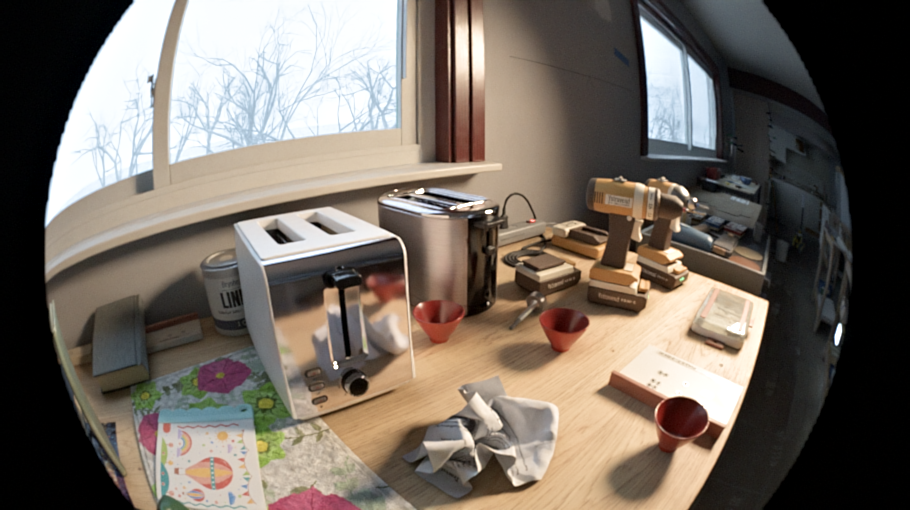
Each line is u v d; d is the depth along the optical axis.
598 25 1.183
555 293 0.732
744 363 0.435
